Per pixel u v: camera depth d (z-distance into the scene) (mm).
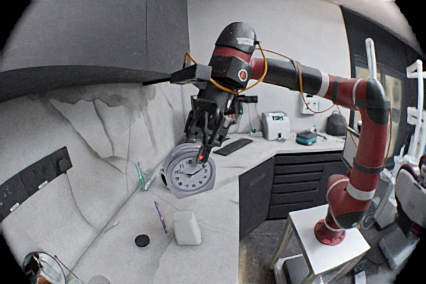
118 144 739
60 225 322
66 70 228
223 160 1195
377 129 242
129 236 527
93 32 190
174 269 400
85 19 159
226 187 860
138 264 403
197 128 360
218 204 729
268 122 1493
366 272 564
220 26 1460
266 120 1547
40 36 84
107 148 654
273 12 1307
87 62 197
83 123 503
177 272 389
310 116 1656
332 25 1201
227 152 1280
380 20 797
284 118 1508
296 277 740
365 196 286
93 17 175
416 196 328
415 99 1064
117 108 727
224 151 1301
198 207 717
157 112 1197
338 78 362
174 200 774
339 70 1395
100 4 177
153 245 496
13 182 166
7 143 159
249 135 1743
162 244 505
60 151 378
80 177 473
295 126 1725
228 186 868
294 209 1500
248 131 1826
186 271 395
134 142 889
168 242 516
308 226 694
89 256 379
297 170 1346
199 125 336
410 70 639
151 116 1103
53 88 318
